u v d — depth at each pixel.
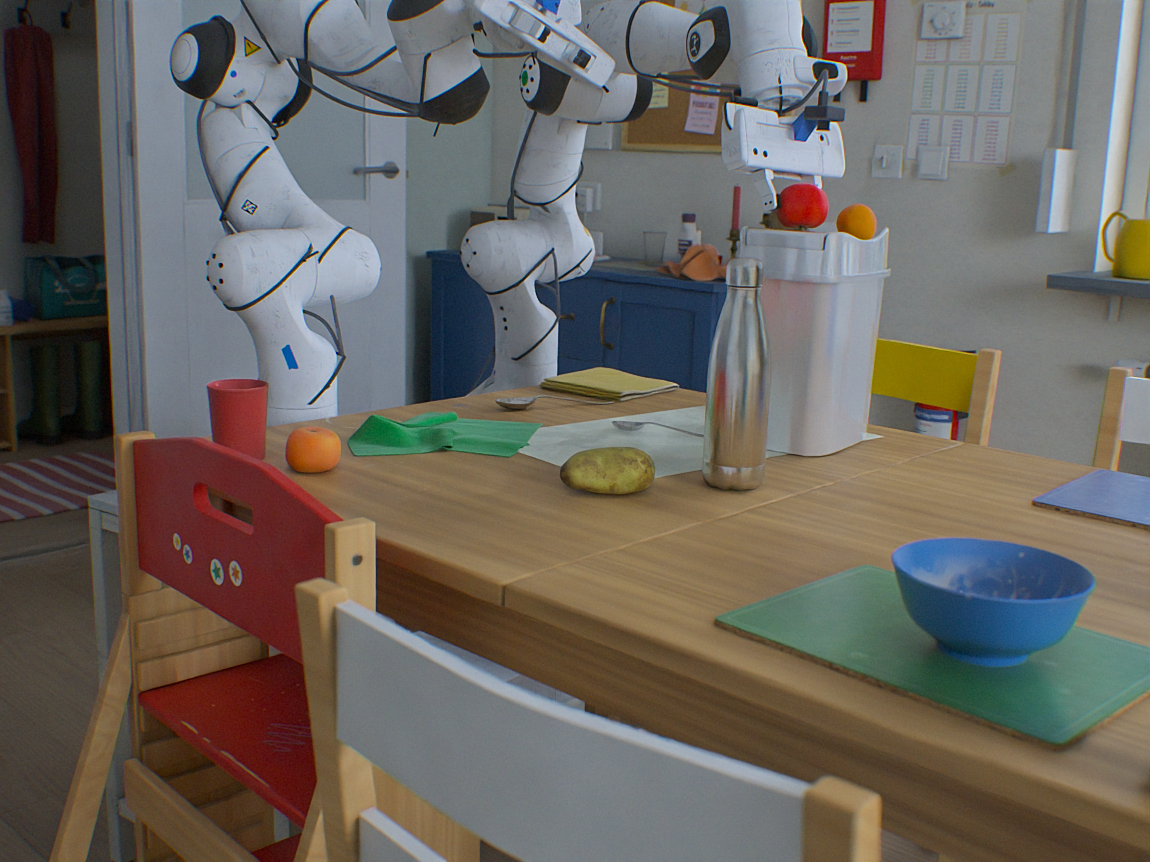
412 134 4.026
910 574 0.963
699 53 1.615
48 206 4.747
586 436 1.629
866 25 3.201
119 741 1.873
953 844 0.859
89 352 4.652
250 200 1.765
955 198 3.139
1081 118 2.894
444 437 1.547
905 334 3.288
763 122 1.514
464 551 1.147
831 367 1.533
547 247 2.151
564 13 1.558
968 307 3.155
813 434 1.549
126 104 3.312
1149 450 2.889
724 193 3.630
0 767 2.236
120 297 3.446
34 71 4.563
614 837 0.624
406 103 1.677
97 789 1.383
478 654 1.189
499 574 1.087
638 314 3.395
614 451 1.351
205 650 1.435
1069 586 0.931
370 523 1.057
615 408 1.820
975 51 3.048
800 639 0.943
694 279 3.234
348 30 1.703
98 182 4.931
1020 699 0.846
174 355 3.453
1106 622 1.013
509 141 4.212
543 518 1.259
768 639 0.944
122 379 3.502
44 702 2.505
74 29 4.737
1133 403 1.744
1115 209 2.955
